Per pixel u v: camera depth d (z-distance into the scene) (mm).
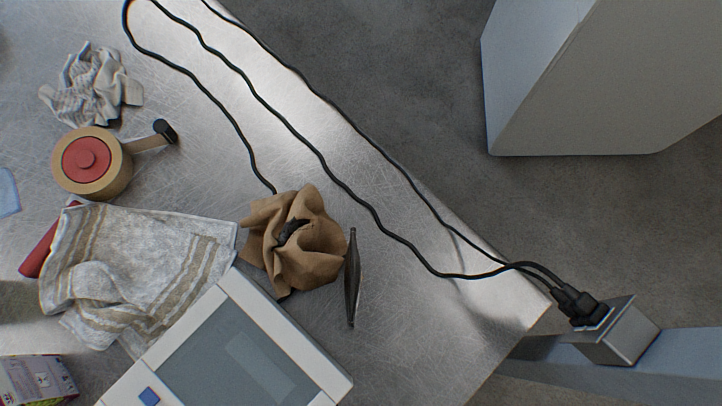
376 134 1803
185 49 989
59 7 1005
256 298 725
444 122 1813
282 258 870
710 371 484
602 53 1150
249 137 954
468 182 1770
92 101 943
